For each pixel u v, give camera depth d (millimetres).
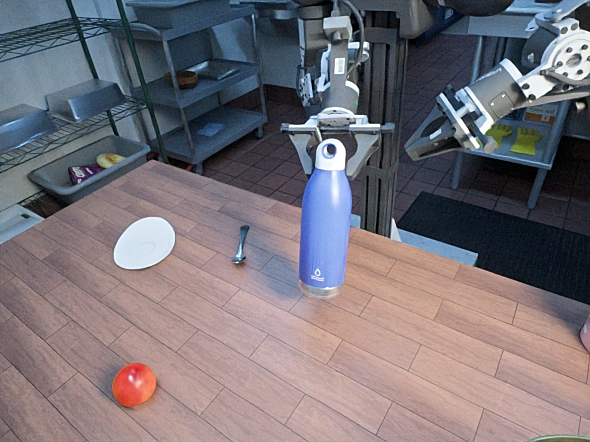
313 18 751
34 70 1954
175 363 602
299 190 2307
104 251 832
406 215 2026
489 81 453
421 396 532
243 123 2781
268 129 3025
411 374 559
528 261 1701
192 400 552
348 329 629
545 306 634
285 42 3094
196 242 834
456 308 645
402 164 2456
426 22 656
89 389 577
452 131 464
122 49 2297
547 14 421
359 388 548
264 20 2698
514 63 2283
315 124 616
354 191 2256
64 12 1987
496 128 2153
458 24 5333
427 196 2146
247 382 568
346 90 599
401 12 633
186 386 570
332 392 547
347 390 547
